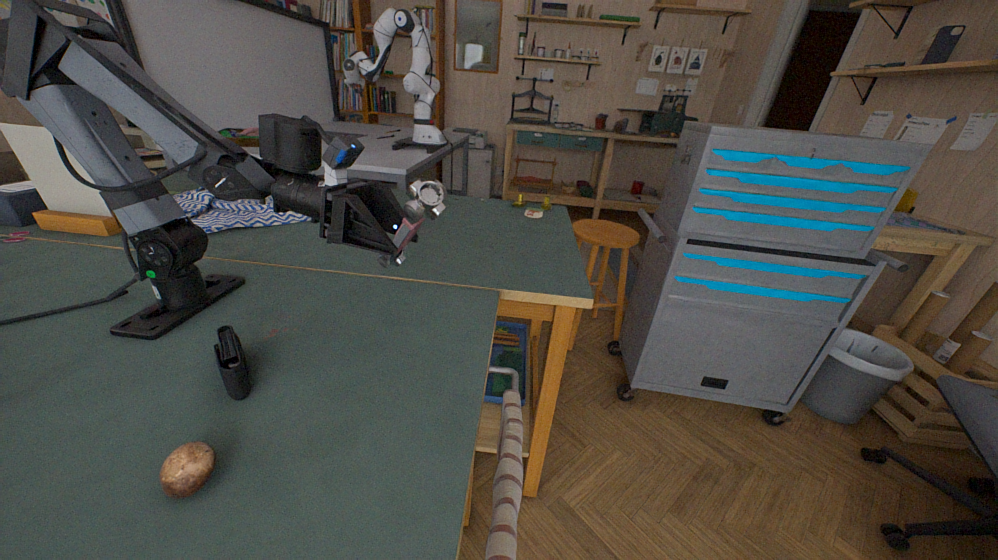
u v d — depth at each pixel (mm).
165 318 567
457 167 3797
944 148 1627
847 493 1213
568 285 791
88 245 802
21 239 782
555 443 1299
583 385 1572
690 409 1495
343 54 3578
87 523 320
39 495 337
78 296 619
